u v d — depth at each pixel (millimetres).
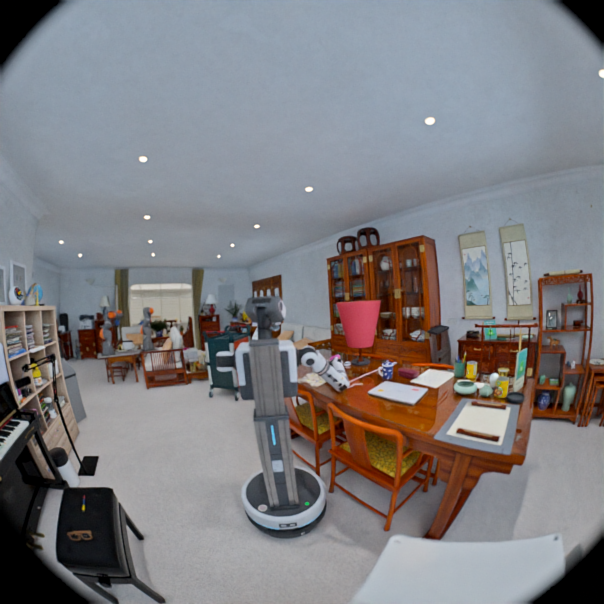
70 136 678
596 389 754
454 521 695
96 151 957
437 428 789
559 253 1380
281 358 1034
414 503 969
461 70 632
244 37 544
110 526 314
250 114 1101
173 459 1455
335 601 324
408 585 136
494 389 963
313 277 4800
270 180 1999
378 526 839
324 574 517
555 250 1417
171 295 9637
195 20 377
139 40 356
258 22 472
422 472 1184
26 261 1064
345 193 2375
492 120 936
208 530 774
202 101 907
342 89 937
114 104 662
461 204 2294
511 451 469
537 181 1438
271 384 920
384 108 1072
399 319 2721
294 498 890
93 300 4597
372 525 856
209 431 2054
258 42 588
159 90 718
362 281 3229
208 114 1027
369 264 3100
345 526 880
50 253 2547
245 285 7674
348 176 1993
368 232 3137
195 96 853
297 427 1569
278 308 1088
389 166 1784
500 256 1974
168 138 1143
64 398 1278
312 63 750
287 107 1077
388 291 3270
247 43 583
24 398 590
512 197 1762
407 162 1692
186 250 4333
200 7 316
